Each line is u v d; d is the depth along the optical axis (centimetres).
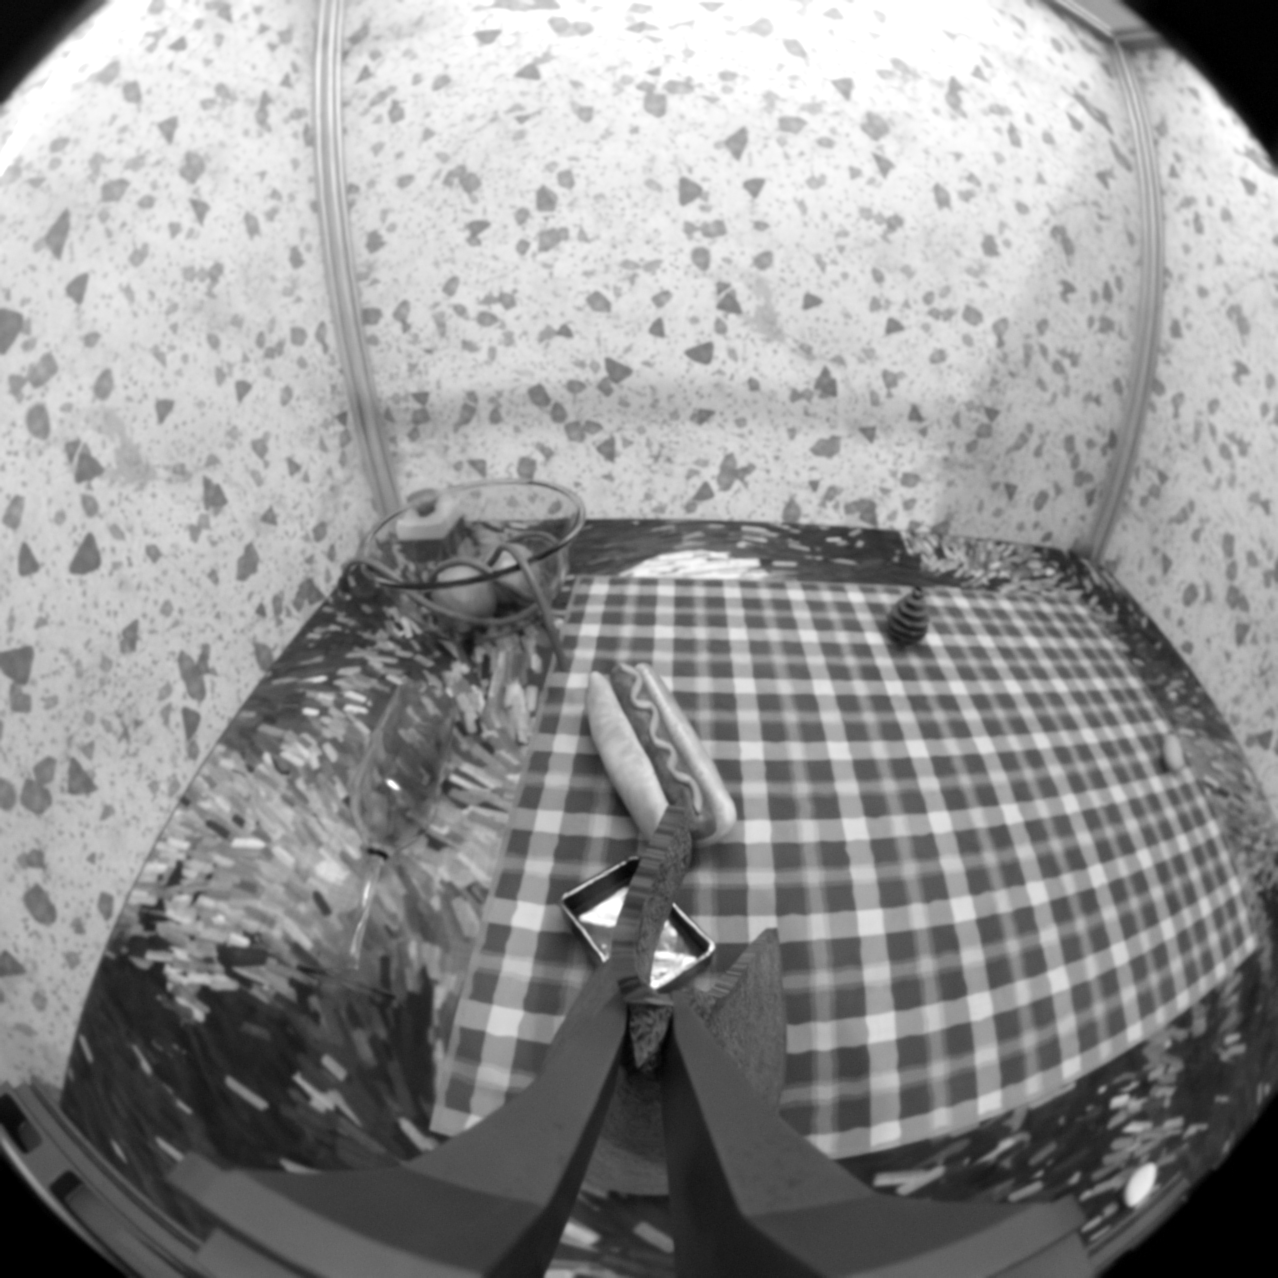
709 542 60.4
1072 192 26.1
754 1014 12.3
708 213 41.5
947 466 55.3
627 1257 10.1
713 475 61.4
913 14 16.3
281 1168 11.4
